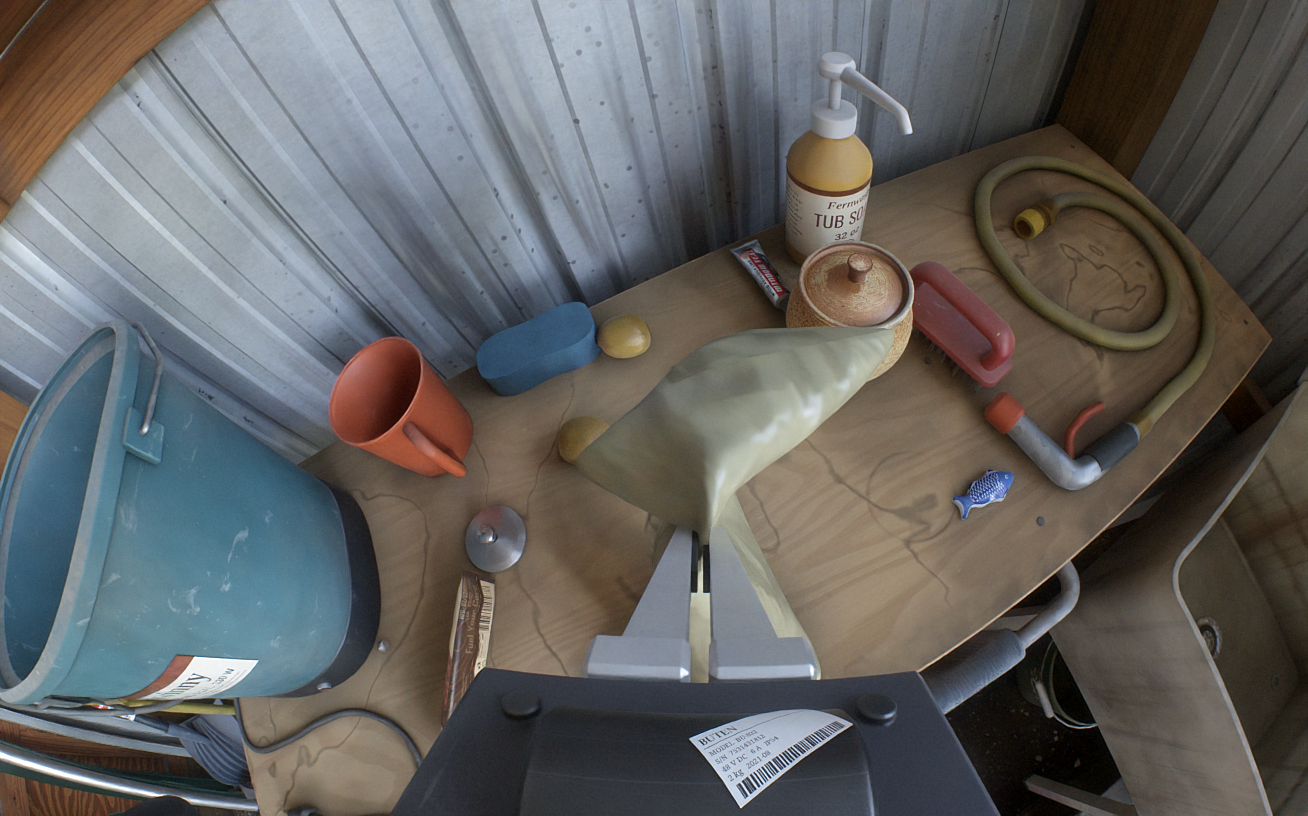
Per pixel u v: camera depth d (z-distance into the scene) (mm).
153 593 207
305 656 353
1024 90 649
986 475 428
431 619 451
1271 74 340
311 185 376
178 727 799
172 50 212
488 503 500
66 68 144
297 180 362
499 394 555
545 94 419
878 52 516
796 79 507
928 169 626
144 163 259
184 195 303
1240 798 234
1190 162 562
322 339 513
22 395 293
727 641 90
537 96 416
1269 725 396
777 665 82
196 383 465
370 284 492
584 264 619
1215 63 419
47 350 292
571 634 429
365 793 370
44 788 440
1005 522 411
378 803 365
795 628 344
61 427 268
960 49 539
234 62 254
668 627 101
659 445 180
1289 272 454
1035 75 626
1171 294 463
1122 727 465
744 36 439
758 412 181
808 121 566
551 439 522
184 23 204
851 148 435
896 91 571
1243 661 472
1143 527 581
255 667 301
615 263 641
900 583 407
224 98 268
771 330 237
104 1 134
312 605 362
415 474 528
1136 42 445
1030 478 424
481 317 611
